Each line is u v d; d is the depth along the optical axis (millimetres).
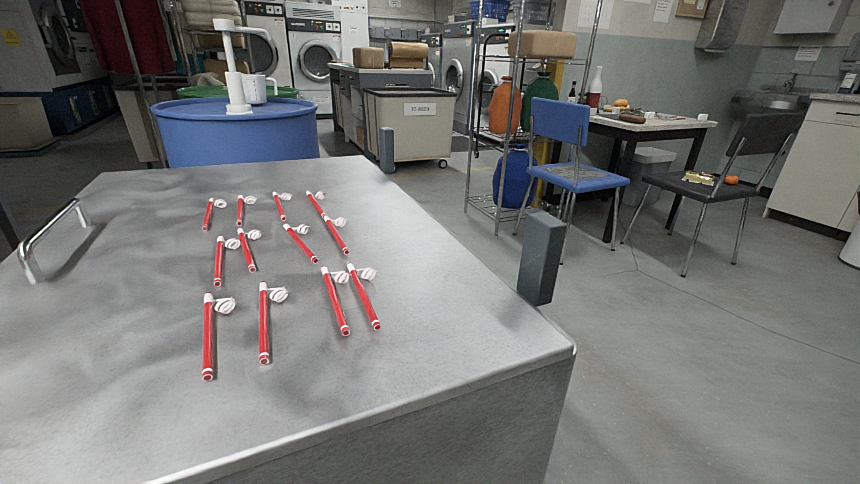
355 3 6600
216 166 828
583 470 1092
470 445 356
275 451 254
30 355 315
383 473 320
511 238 2476
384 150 862
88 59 5388
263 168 827
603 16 2533
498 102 2325
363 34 6847
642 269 2166
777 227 2808
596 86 2352
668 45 2866
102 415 267
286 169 826
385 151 863
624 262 2234
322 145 4703
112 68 2645
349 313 380
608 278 2063
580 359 1496
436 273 456
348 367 315
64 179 3214
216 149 1044
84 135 4727
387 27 7449
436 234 554
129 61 2650
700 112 3325
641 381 1404
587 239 2503
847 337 1678
